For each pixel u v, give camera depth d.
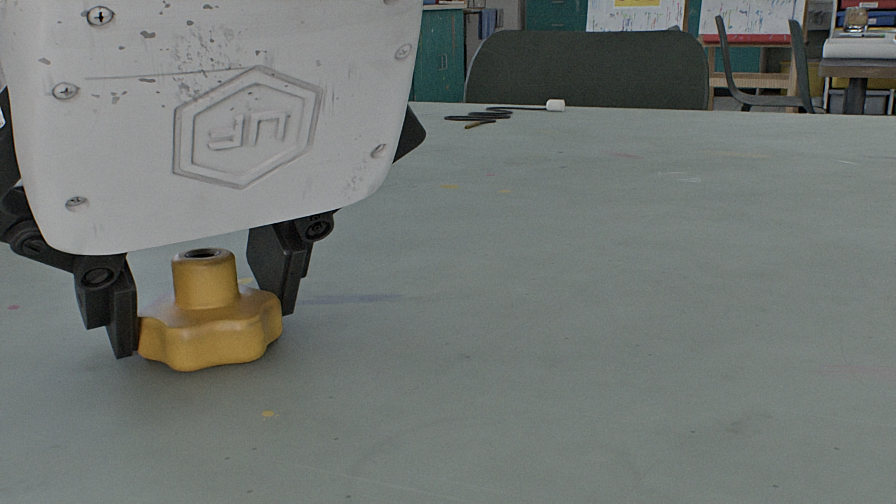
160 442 0.243
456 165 0.639
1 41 0.200
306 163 0.242
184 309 0.294
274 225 0.300
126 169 0.213
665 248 0.420
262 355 0.301
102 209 0.220
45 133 0.197
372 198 0.537
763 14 5.330
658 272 0.384
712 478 0.220
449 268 0.395
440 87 6.152
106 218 0.223
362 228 0.467
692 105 1.056
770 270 0.383
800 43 2.780
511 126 0.828
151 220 0.230
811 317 0.327
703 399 0.262
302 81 0.218
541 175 0.597
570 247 0.424
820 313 0.331
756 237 0.436
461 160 0.658
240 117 0.217
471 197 0.535
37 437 0.247
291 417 0.256
